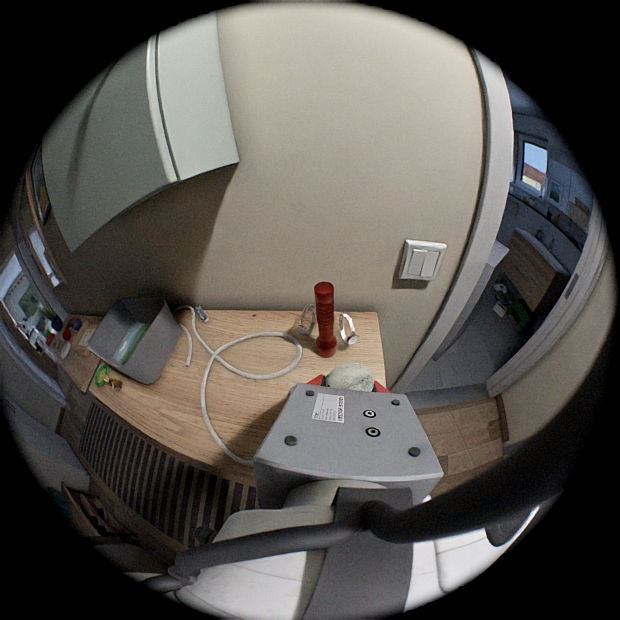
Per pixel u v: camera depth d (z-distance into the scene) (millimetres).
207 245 352
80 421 929
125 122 58
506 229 1398
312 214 289
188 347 404
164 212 294
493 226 210
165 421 281
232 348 391
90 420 974
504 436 634
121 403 301
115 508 414
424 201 235
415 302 394
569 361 250
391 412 104
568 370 246
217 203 284
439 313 400
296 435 83
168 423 278
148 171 107
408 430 84
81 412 1013
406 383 689
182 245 354
